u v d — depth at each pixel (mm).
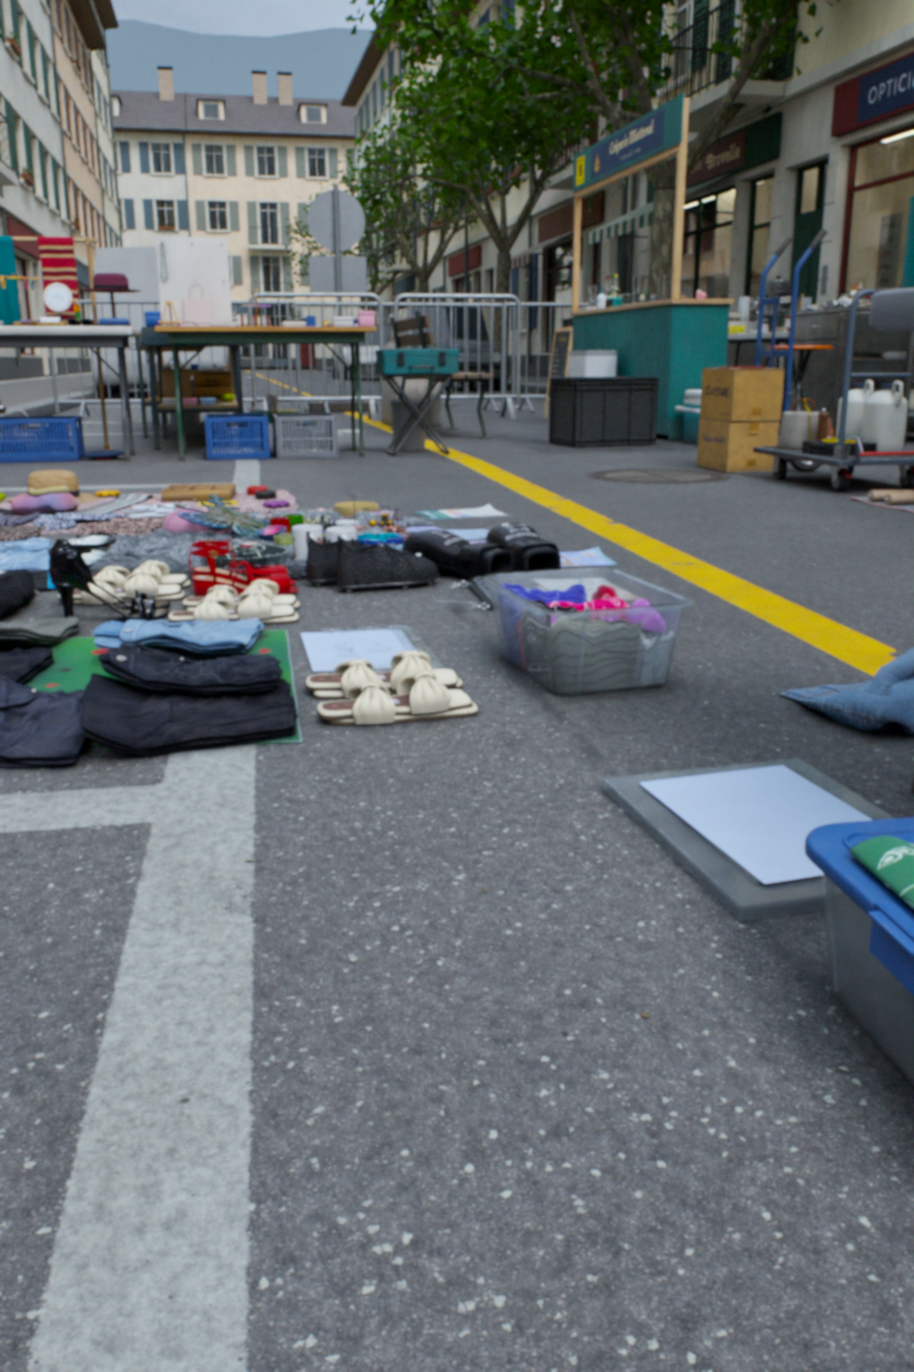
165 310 6236
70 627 2250
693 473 5396
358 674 1833
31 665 1946
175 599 2600
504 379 10429
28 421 6086
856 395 4915
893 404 4701
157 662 1799
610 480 5105
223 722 1649
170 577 2763
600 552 3198
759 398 5354
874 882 880
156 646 2175
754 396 5346
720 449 5478
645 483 4995
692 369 7437
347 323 6150
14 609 2429
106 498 4460
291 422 6253
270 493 4393
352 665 1873
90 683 1708
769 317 9376
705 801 1356
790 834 1260
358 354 6347
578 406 6954
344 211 11524
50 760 1531
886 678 1682
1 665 1954
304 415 6708
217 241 6337
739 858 1201
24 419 6081
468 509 4151
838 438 4534
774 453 5012
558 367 10166
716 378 5480
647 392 7103
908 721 1633
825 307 7952
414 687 1720
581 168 8862
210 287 6395
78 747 1556
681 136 6984
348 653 2126
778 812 1322
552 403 7252
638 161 7682
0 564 2983
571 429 7050
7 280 6319
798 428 4979
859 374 4468
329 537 2926
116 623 2049
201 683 1754
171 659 1942
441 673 1909
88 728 1535
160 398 7864
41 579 2805
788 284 9297
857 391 4928
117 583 2645
